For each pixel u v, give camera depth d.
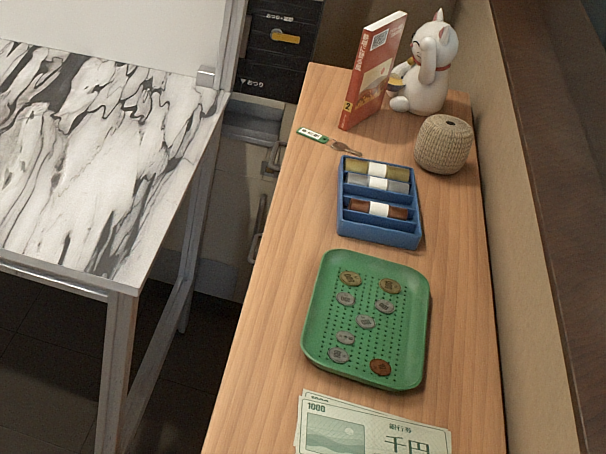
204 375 2.021
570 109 0.973
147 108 1.631
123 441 1.593
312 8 1.632
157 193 1.380
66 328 2.156
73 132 1.547
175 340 2.123
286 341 0.853
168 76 1.754
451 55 1.204
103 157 1.474
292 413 0.772
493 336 0.859
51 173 1.428
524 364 0.782
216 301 2.181
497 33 1.186
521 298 0.844
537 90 1.015
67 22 1.809
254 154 1.875
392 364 0.820
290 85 1.744
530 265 0.840
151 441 1.850
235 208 1.979
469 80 1.432
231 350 0.842
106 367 1.319
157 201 1.361
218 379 2.010
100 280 1.202
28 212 1.330
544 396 0.705
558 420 0.658
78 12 1.784
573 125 0.939
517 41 1.147
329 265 0.948
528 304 0.816
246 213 1.974
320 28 1.967
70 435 1.862
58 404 1.939
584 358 0.620
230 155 1.902
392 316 0.880
